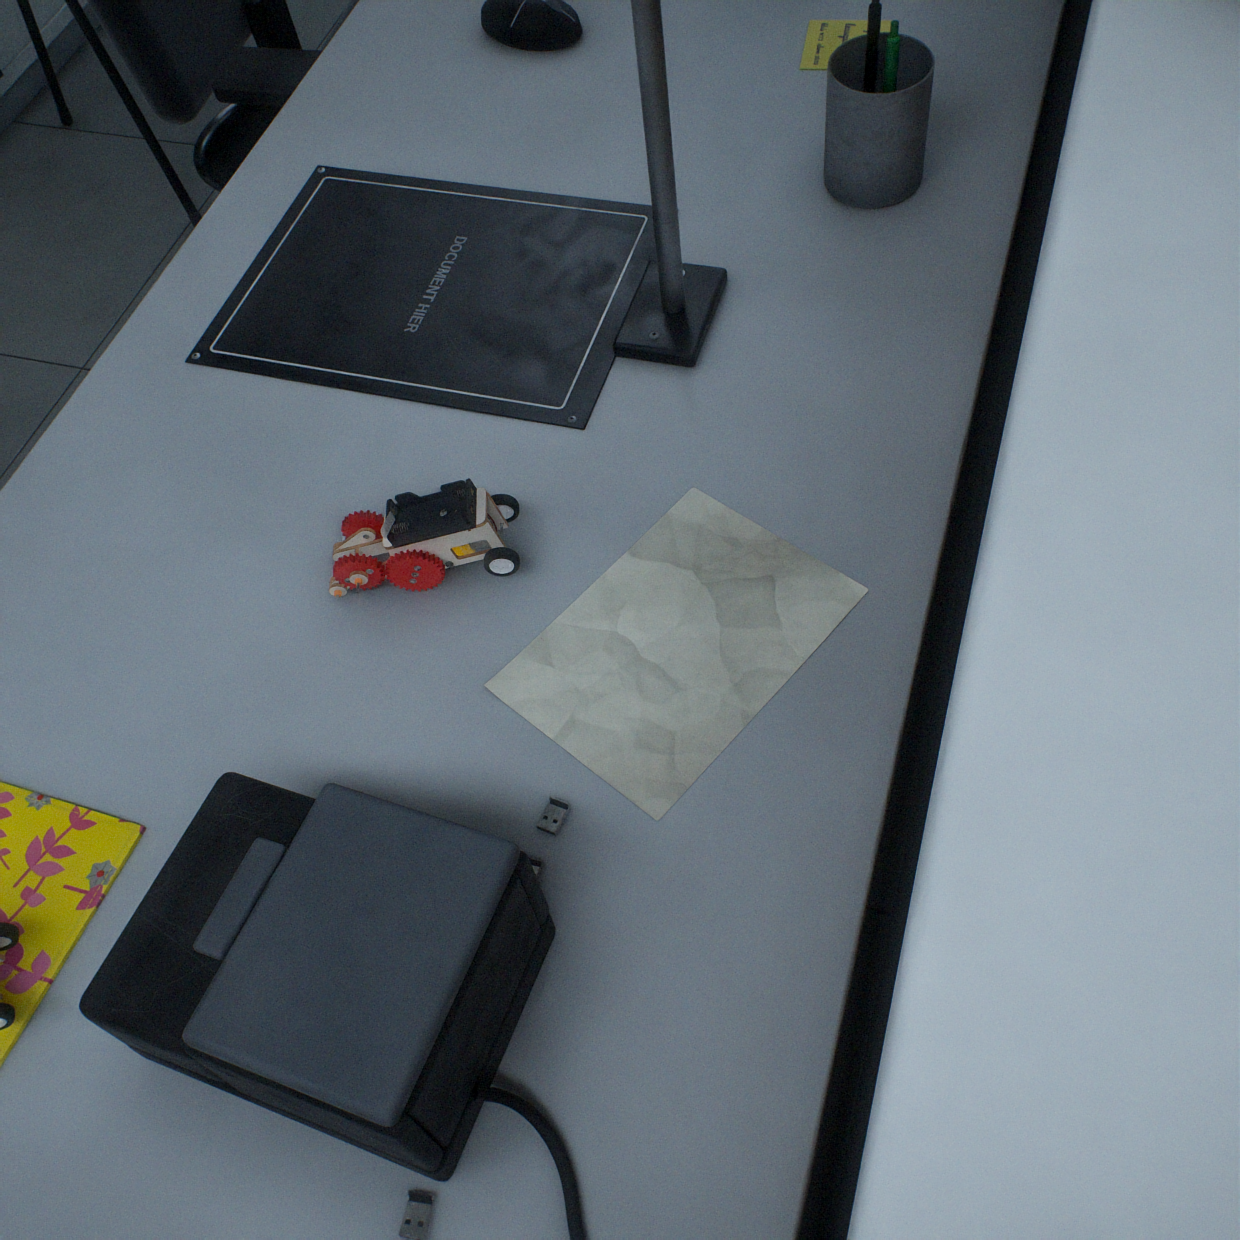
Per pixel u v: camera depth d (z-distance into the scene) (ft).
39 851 2.484
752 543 2.739
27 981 2.334
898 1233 0.926
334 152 3.715
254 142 6.914
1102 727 1.137
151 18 4.642
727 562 2.717
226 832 2.159
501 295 3.278
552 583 2.738
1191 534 1.245
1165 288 1.438
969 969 1.027
